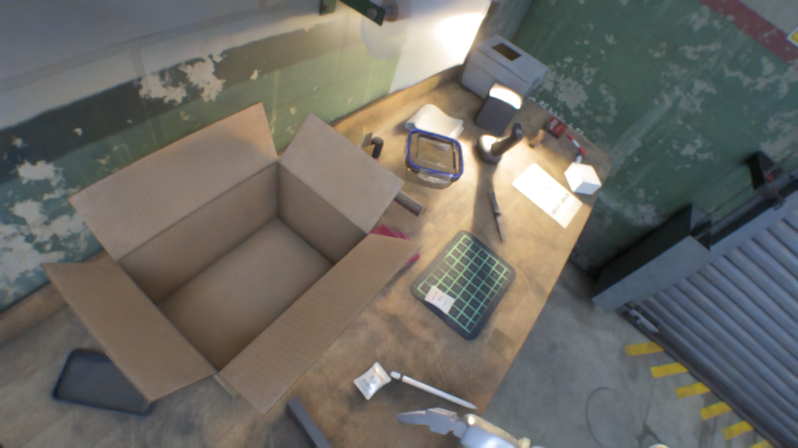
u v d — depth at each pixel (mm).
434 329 708
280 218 741
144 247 468
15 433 415
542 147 1205
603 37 1369
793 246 1252
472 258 835
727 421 1747
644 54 1309
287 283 671
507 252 881
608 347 1814
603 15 1322
